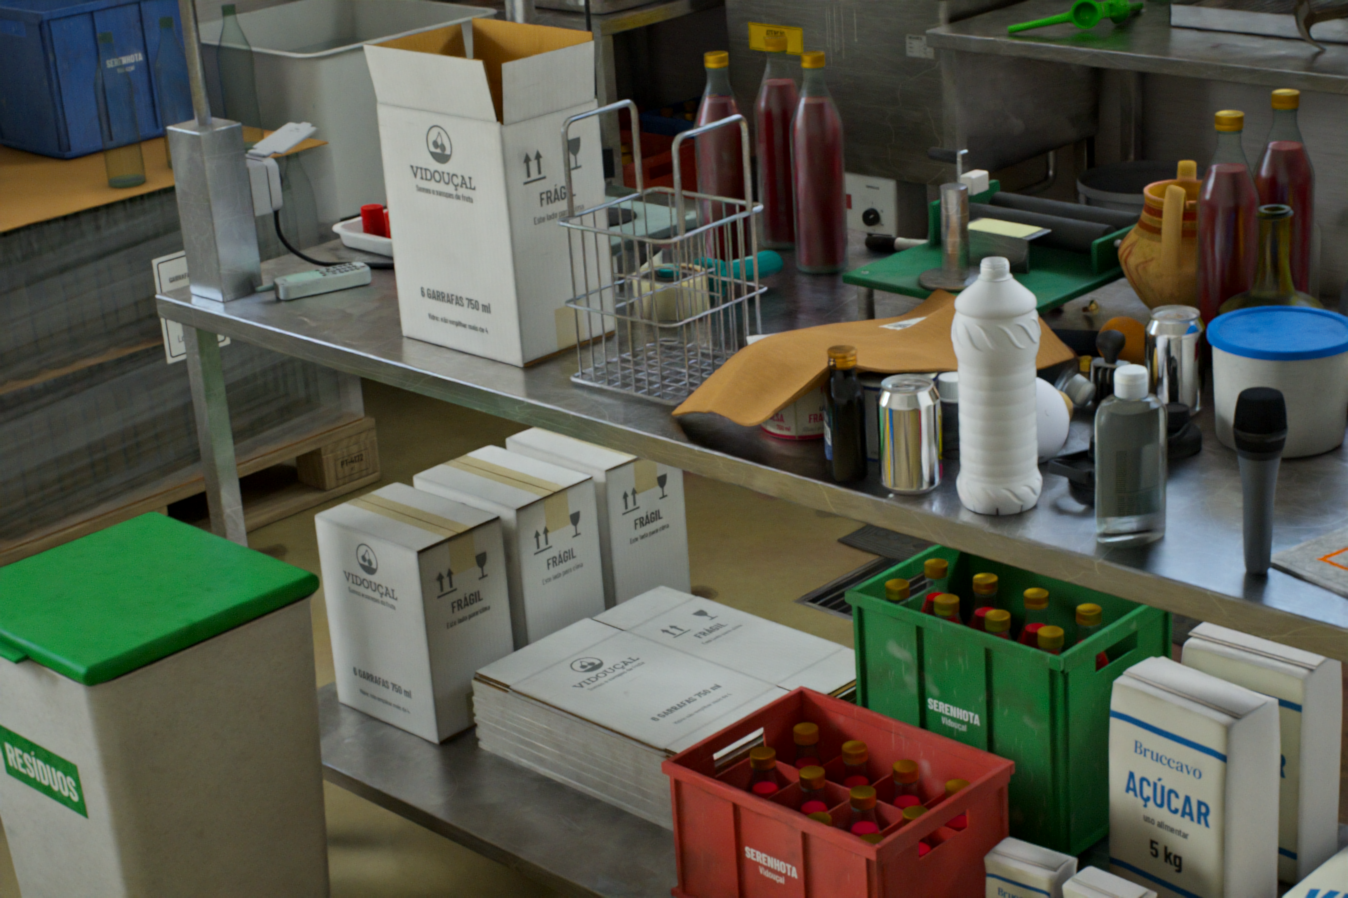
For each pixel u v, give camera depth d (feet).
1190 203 9.128
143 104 15.998
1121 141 17.669
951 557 10.846
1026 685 9.812
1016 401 7.716
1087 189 16.748
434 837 11.884
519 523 11.478
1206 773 9.199
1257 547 7.237
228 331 10.612
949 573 10.861
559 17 17.241
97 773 9.760
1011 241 9.527
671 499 12.229
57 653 9.621
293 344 10.280
